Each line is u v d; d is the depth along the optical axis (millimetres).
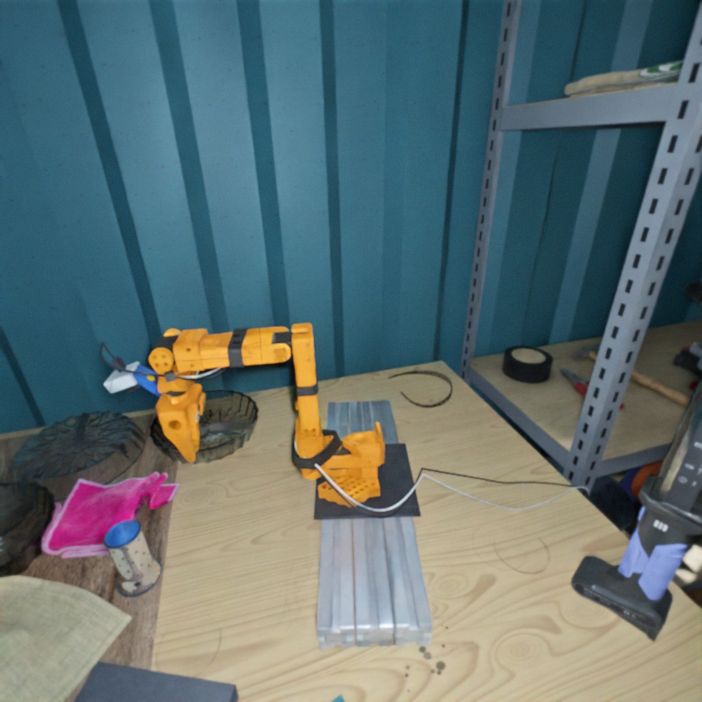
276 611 483
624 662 429
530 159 936
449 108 837
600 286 1165
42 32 647
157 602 495
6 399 877
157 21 659
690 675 417
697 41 475
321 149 803
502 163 945
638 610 441
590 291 1163
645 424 846
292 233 858
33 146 706
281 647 449
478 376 1050
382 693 409
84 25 632
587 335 1237
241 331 506
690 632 453
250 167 814
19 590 509
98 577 526
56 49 661
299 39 716
